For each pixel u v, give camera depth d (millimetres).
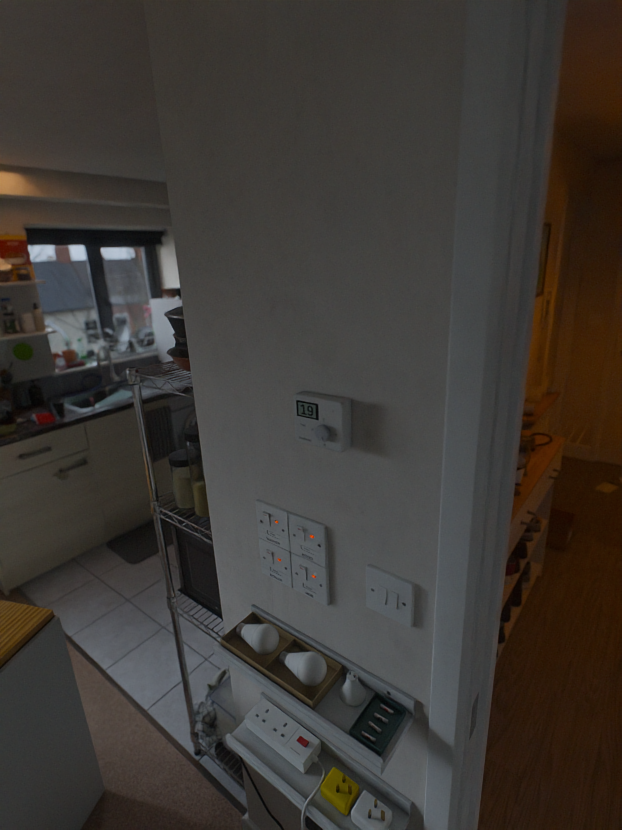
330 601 891
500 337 557
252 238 760
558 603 2376
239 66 683
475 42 476
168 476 3379
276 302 766
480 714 793
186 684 1611
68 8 1102
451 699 745
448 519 655
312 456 812
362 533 789
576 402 3896
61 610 2491
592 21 1286
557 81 510
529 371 2840
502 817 1491
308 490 843
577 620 2263
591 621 2253
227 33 680
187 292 902
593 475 3685
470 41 479
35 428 2601
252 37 656
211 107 737
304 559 891
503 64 466
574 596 2419
